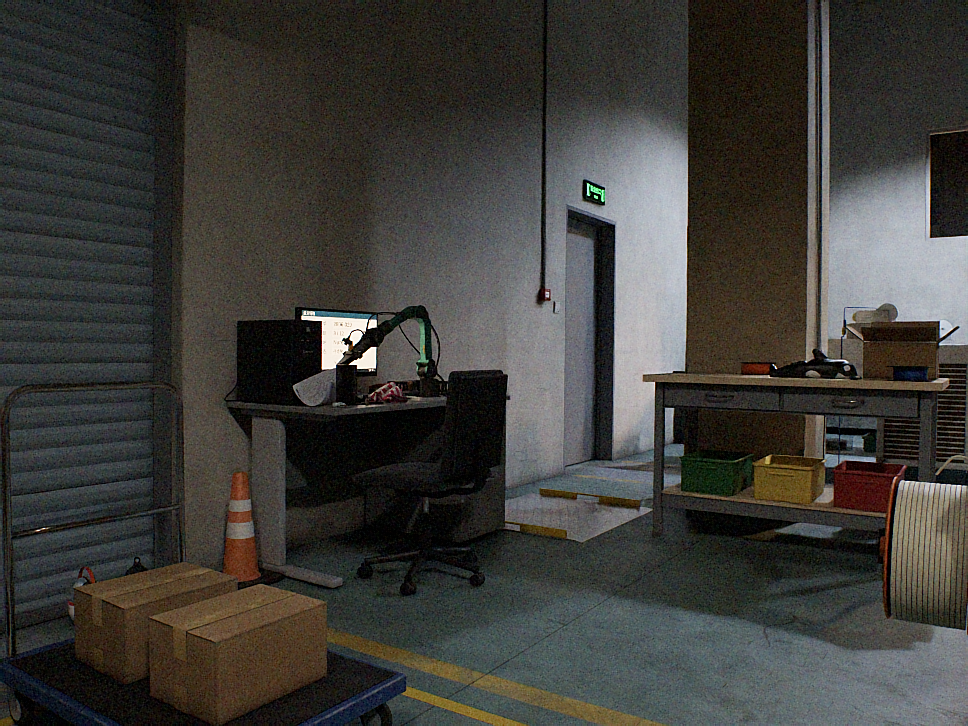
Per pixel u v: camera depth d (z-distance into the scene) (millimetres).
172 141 3030
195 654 1632
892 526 1961
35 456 2638
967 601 1967
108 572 2857
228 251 3402
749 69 4525
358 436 3869
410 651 2462
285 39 3641
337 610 2844
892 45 9482
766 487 3788
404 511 3963
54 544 2684
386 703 2090
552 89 5837
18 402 2588
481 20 5021
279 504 3266
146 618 1829
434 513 3853
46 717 1949
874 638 2573
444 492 3184
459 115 4838
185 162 3206
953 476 4219
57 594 2700
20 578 2587
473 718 2010
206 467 3328
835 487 3606
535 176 5645
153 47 3020
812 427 4584
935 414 3795
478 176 5028
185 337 3228
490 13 5108
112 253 2877
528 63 5533
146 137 2998
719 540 3959
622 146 6941
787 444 4436
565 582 3225
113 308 2887
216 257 3350
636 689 2191
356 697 1764
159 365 3007
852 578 3277
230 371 3426
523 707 2076
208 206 3308
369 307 4182
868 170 9676
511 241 5384
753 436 4545
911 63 9365
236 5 3397
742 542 3916
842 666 2342
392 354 4349
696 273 4729
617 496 5162
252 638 1673
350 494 4086
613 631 2656
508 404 5393
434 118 4625
